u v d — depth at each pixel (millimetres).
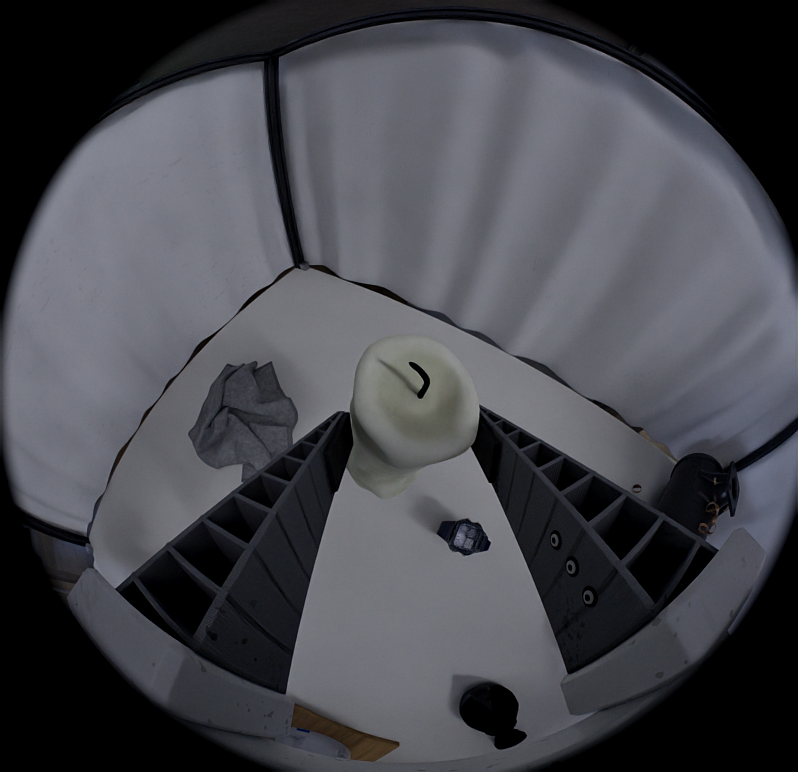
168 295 309
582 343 363
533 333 403
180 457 306
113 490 233
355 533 290
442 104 180
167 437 318
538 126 156
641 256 204
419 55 119
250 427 338
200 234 297
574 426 390
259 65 116
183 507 265
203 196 257
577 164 171
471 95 156
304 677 158
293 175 368
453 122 198
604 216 200
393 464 72
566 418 397
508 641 207
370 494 319
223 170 258
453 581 262
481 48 86
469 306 435
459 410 80
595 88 71
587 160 159
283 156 319
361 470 131
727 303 130
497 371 438
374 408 72
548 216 249
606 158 140
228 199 311
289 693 131
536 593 246
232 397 345
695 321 192
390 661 192
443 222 335
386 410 75
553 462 50
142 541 208
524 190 236
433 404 86
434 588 256
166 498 264
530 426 386
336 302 502
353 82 177
